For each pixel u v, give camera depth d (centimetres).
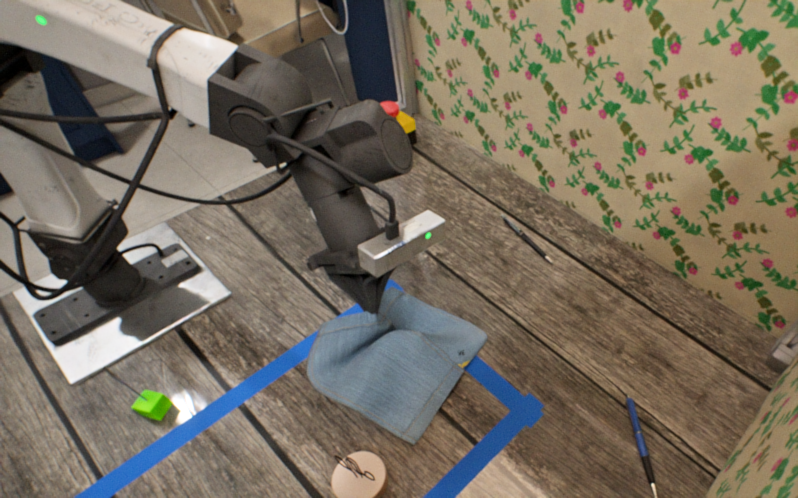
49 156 48.5
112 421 58.6
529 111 81.5
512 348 69.0
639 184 74.4
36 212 53.1
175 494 54.1
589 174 80.4
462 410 62.7
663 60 60.5
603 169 77.7
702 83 58.8
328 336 56.5
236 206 82.8
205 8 162.6
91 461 55.6
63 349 63.1
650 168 71.3
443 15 82.2
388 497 55.5
